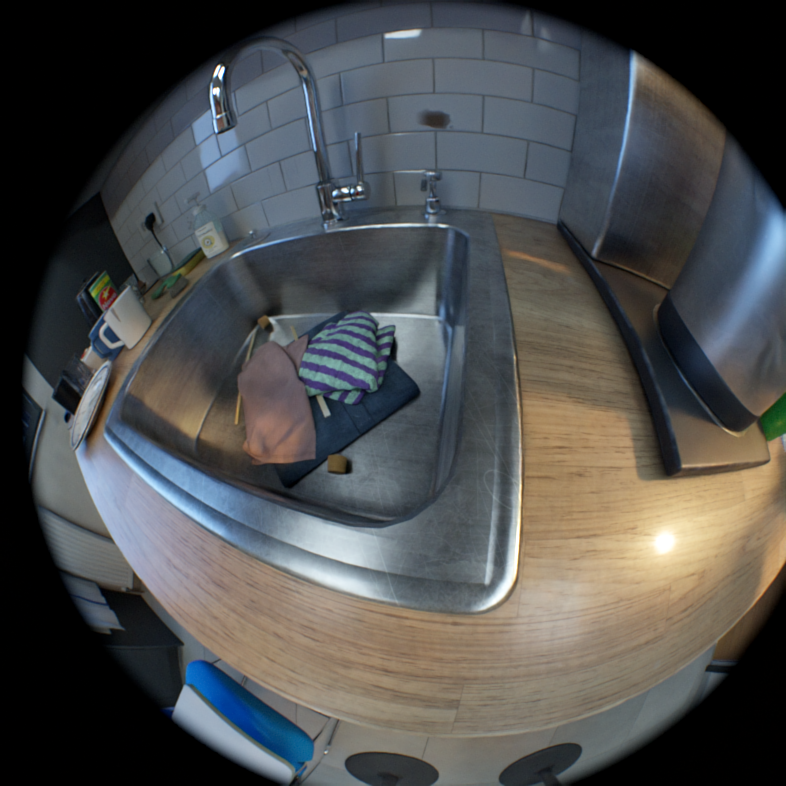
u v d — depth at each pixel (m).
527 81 0.125
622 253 0.199
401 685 0.069
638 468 0.123
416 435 0.327
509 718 0.050
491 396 0.152
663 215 0.135
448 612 0.091
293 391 0.323
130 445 0.133
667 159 0.077
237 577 0.095
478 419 0.144
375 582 0.098
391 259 0.361
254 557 0.101
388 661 0.077
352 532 0.113
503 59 0.096
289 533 0.111
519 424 0.140
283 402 0.328
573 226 0.251
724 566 0.063
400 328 0.433
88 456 0.118
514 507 0.116
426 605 0.092
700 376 0.117
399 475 0.300
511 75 0.122
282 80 0.109
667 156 0.074
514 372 0.159
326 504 0.280
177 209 0.285
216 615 0.077
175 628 0.468
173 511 0.110
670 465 0.108
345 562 0.104
